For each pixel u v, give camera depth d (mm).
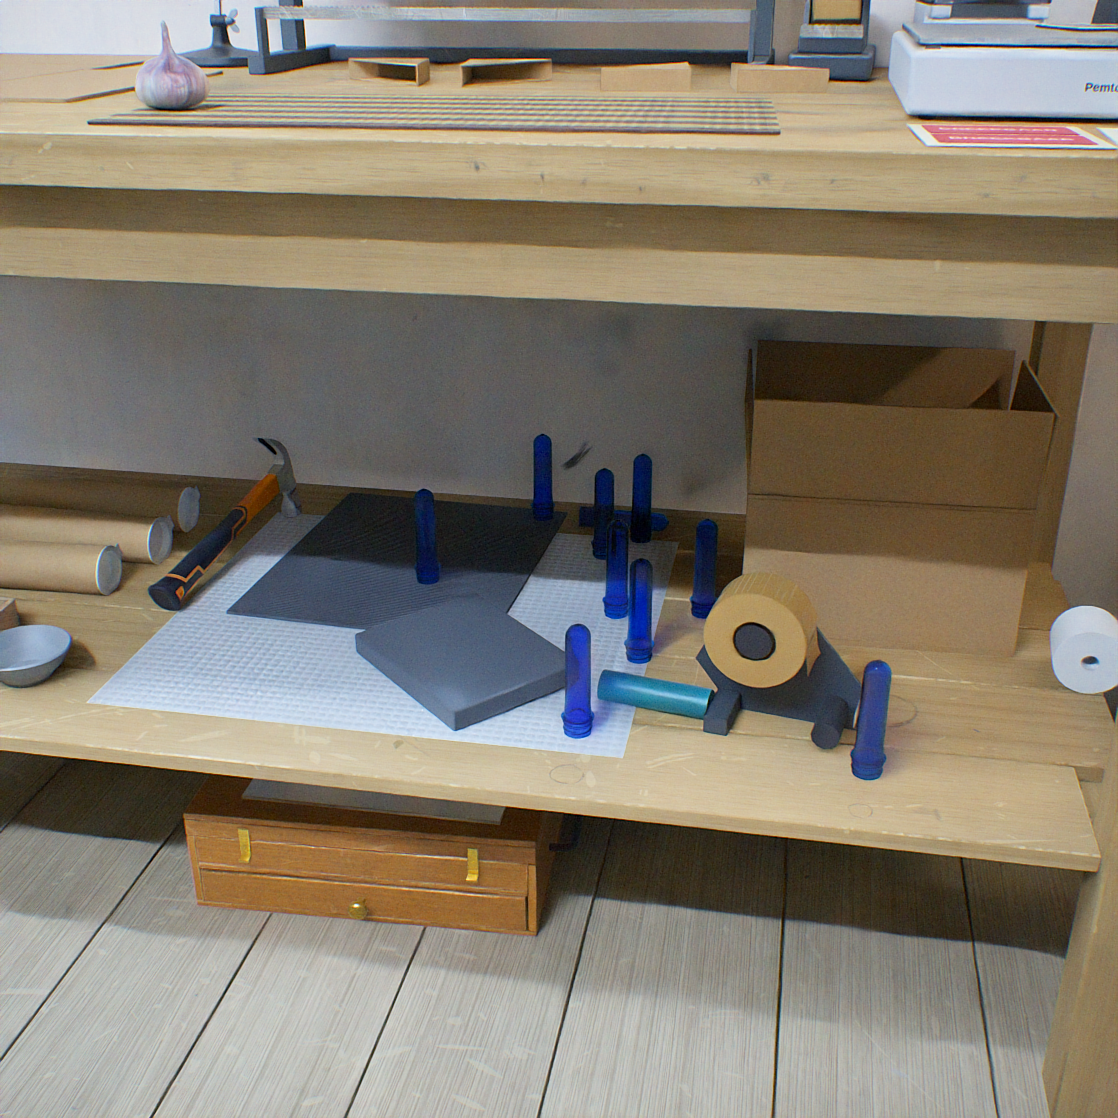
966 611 1407
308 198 990
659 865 1567
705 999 1364
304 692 1354
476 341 1817
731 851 1592
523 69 1380
